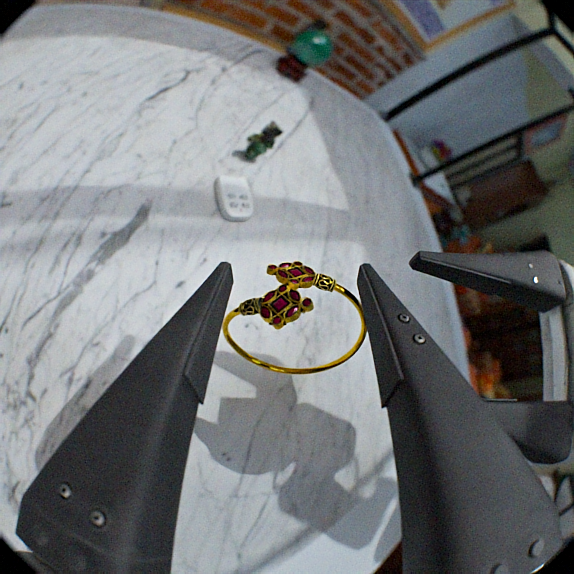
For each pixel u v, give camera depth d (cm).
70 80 17.4
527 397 302.0
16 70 11.1
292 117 43.5
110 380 17.0
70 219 17.4
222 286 9.4
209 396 22.1
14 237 13.4
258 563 17.8
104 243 19.3
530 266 10.2
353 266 41.6
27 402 11.6
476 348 387.3
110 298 18.7
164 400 5.2
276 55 49.7
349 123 60.8
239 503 20.0
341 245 41.0
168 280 22.6
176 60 29.0
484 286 10.9
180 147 26.6
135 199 22.0
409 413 5.2
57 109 16.5
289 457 25.2
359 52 84.2
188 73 30.0
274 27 66.2
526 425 6.9
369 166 58.8
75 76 17.8
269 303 9.4
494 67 82.0
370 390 36.7
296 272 10.4
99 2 92.1
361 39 76.2
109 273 19.1
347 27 69.1
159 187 23.9
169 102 26.8
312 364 30.9
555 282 9.8
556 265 10.3
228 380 23.8
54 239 16.1
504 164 236.5
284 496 23.1
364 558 26.6
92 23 18.7
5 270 12.5
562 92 79.5
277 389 26.9
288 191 36.4
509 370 357.3
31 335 13.4
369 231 48.4
